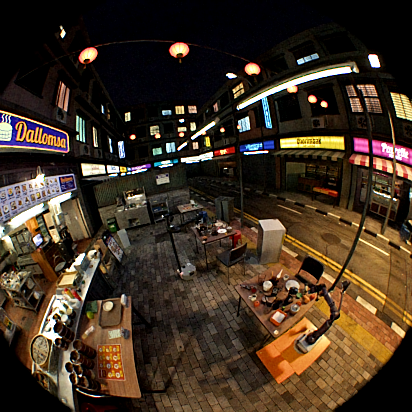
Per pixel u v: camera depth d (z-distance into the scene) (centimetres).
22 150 83.0
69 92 215.0
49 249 208.8
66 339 44.6
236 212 562.9
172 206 609.7
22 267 152.7
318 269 136.4
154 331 149.1
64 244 242.6
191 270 260.7
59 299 93.4
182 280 255.9
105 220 513.0
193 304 199.6
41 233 242.9
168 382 72.2
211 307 190.8
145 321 149.6
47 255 193.6
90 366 35.4
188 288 234.9
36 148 128.3
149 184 553.8
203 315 177.5
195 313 182.2
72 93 228.7
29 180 127.2
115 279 256.3
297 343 65.5
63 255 246.1
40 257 166.7
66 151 281.5
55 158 238.6
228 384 68.5
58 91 145.7
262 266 261.5
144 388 56.3
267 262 263.8
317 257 238.3
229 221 459.2
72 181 345.1
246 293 133.7
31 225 192.8
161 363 99.3
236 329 146.7
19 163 86.3
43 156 176.0
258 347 111.8
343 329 73.2
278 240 240.9
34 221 210.6
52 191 227.4
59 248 236.8
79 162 409.5
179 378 79.7
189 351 120.1
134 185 530.9
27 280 105.0
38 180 162.6
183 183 606.1
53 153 220.2
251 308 113.9
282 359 82.5
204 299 207.9
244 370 84.2
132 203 535.2
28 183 124.6
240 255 220.1
